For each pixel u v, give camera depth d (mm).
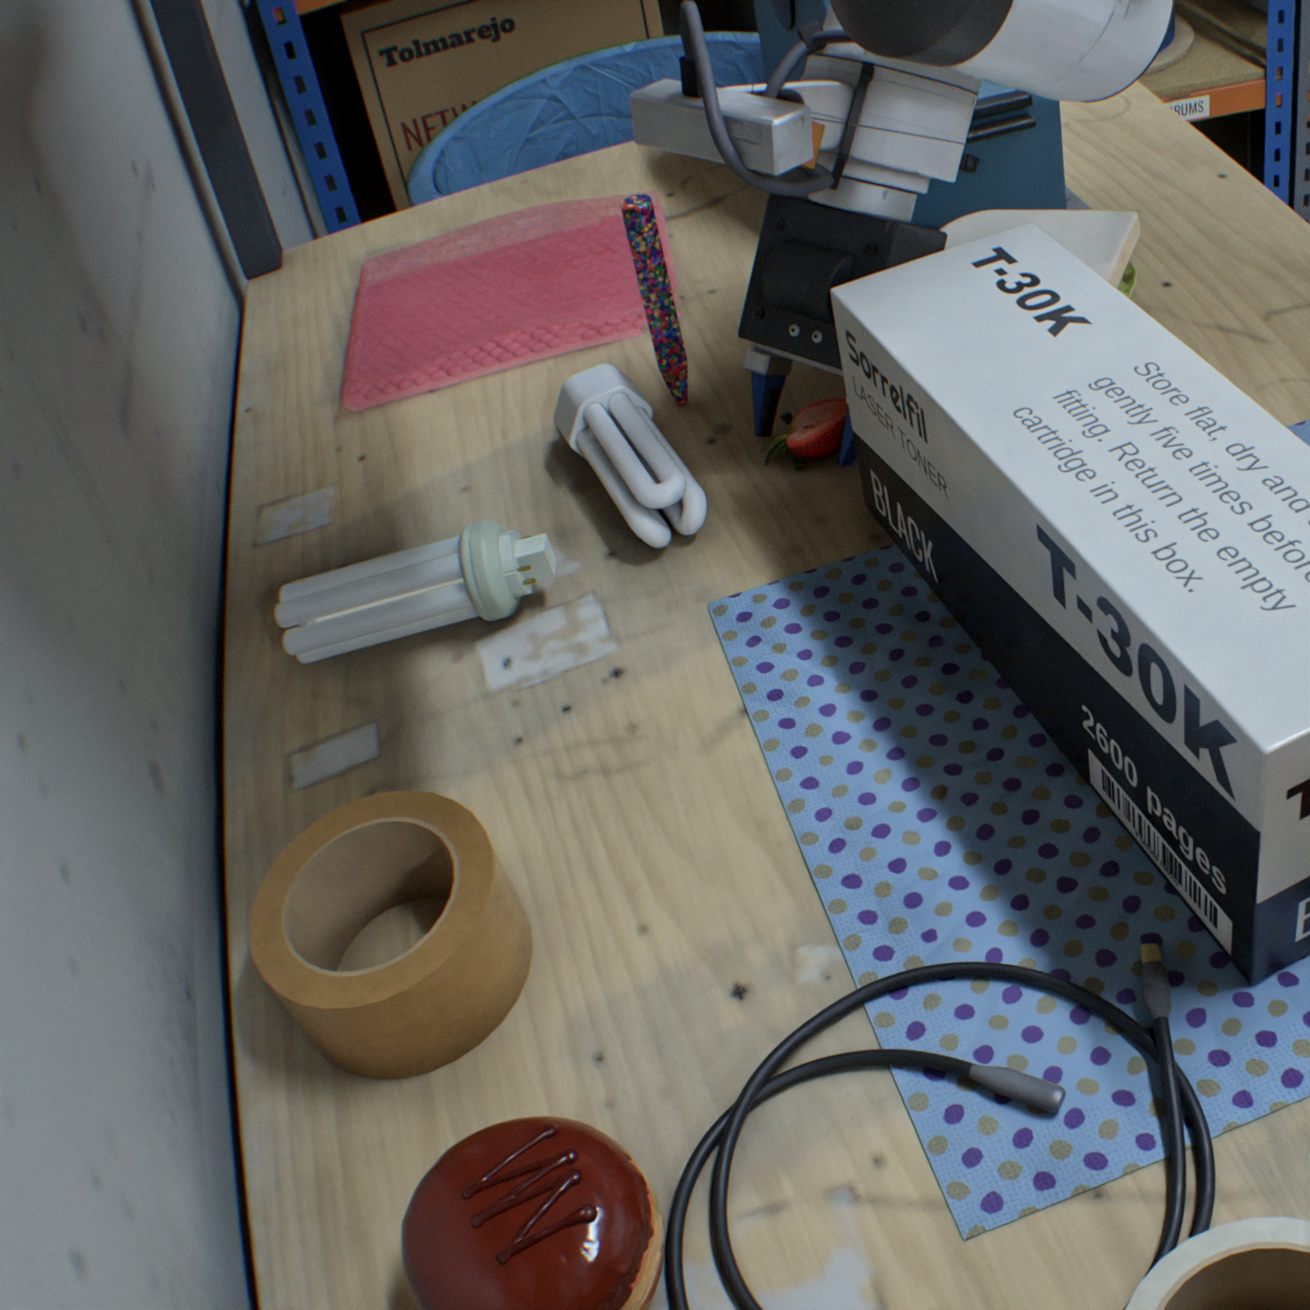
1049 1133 523
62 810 478
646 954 577
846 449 768
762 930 585
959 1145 520
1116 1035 550
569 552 746
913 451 654
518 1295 433
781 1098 534
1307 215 1971
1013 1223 500
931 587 712
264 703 678
